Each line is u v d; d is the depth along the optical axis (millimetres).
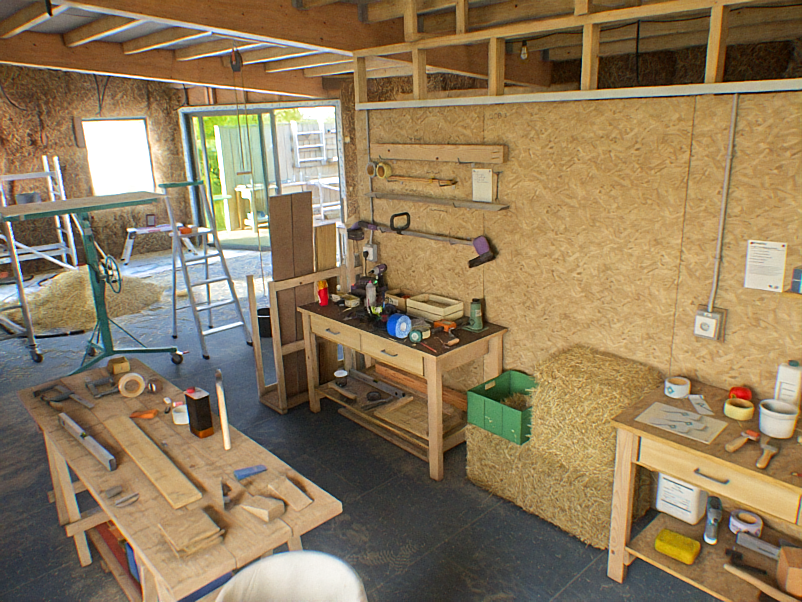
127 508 2205
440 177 3925
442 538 3150
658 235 2954
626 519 2712
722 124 2639
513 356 3800
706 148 2708
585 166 3158
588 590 2776
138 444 2601
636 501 3186
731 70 5316
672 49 5646
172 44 6862
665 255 2950
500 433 3367
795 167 2475
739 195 2651
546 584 2821
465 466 3773
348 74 8935
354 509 3408
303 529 2091
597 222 3178
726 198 2681
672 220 2888
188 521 2043
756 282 2675
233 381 5121
